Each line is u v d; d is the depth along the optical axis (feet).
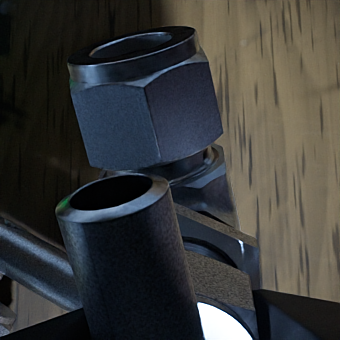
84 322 0.377
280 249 0.682
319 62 0.716
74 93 0.428
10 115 0.776
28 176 0.755
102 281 0.274
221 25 0.748
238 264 0.418
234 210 0.457
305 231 0.681
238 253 0.416
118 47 0.466
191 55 0.429
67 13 0.790
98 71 0.418
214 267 0.385
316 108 0.706
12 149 0.767
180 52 0.422
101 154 0.436
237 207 0.700
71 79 0.442
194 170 0.445
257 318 0.388
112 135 0.429
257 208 0.696
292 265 0.677
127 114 0.420
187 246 0.412
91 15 0.783
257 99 0.721
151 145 0.422
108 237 0.267
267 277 0.679
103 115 0.426
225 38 0.743
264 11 0.741
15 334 0.340
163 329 0.281
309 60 0.719
